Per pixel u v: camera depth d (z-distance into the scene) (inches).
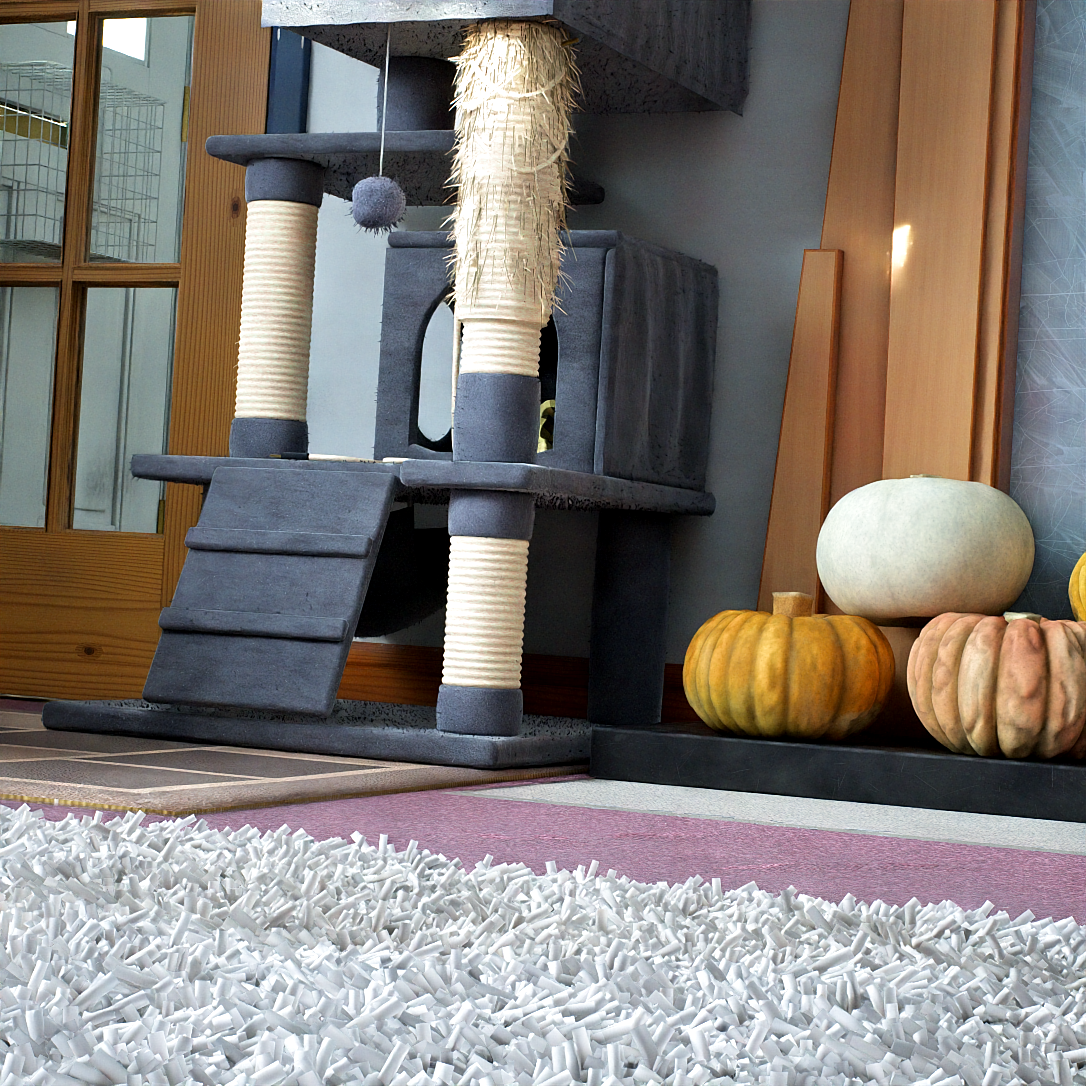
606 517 111.72
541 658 117.42
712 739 97.51
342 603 99.96
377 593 111.29
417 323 107.67
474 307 97.80
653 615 111.25
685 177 115.92
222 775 86.33
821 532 100.73
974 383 104.32
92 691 128.11
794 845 76.04
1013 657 92.85
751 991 38.93
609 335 104.04
